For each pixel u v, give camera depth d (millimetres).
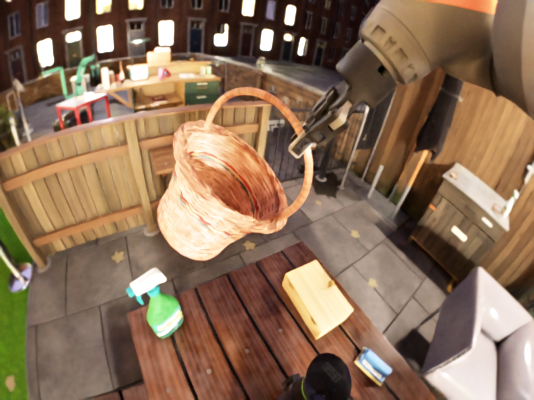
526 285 1214
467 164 1819
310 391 284
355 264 1909
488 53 139
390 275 1847
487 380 658
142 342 563
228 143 453
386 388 529
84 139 1180
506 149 1365
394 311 1568
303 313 694
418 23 150
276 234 2073
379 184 2959
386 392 519
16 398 577
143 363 518
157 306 504
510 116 1233
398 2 154
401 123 2426
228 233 356
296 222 2236
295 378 427
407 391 514
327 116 241
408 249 2139
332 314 652
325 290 719
